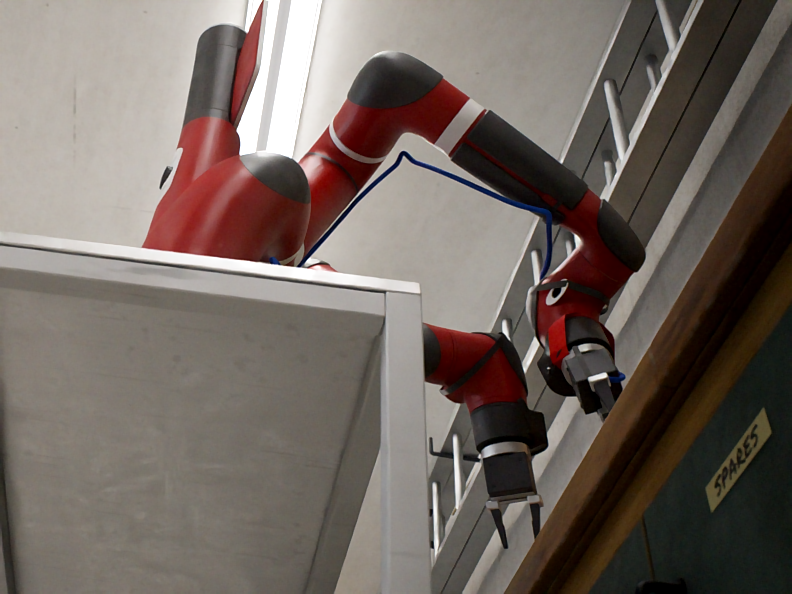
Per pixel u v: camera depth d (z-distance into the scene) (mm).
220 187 1306
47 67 3614
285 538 1373
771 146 854
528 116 3496
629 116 2873
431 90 1655
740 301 916
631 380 1066
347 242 3984
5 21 3509
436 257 3977
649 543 1034
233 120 1453
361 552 5437
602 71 2791
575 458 3085
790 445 815
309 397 1171
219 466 1282
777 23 2260
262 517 1346
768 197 847
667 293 2618
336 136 1767
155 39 3481
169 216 1297
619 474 1101
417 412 947
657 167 2511
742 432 889
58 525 1424
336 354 1116
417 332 1008
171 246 1247
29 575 1529
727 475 900
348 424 1194
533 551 1286
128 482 1332
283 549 1392
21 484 1367
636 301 2802
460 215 3823
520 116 3500
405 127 1693
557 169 1629
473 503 3532
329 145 1779
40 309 1129
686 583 949
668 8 2480
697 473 957
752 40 2255
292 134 3567
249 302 1033
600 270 1622
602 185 3043
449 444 3951
